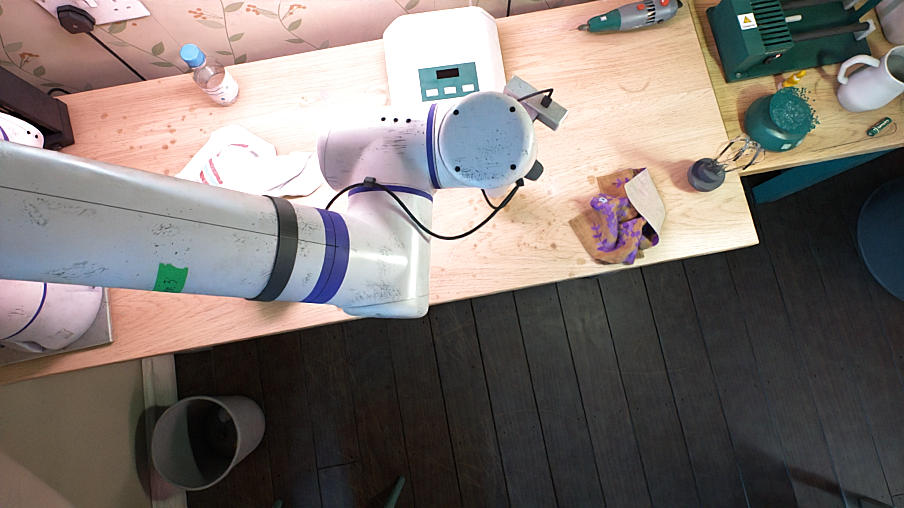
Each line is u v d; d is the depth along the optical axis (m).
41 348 0.922
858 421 1.653
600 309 1.731
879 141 1.039
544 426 1.667
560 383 1.690
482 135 0.514
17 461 1.083
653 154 0.991
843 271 1.740
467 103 0.513
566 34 1.039
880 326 1.705
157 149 1.010
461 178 0.527
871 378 1.676
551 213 0.973
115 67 1.059
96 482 1.296
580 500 1.625
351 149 0.576
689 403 1.671
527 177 0.749
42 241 0.345
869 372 1.679
